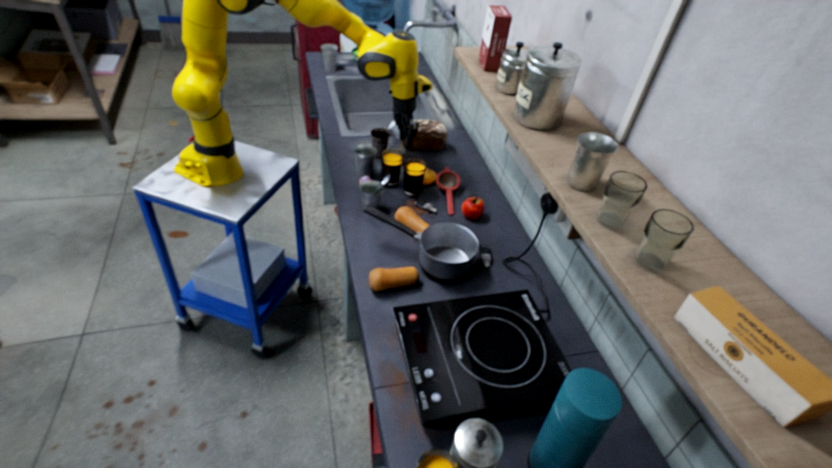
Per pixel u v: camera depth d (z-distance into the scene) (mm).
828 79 702
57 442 1800
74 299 2228
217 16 1379
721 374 665
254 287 1823
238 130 3324
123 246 2477
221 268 2000
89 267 2365
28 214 2586
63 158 2938
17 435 1817
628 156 1044
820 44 709
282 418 1903
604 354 1204
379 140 1695
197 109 1467
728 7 825
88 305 2210
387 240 1445
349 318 2070
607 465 1023
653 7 973
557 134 1088
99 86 3190
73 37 2679
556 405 866
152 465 1755
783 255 771
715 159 865
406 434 1028
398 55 1451
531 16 1415
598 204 913
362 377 2054
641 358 1078
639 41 1014
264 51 4241
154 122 3299
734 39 817
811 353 707
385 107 2304
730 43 824
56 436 1813
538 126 1087
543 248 1436
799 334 729
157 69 3825
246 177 1751
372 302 1270
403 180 1670
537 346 1139
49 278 2303
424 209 1558
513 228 1536
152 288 2303
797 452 601
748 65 798
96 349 2059
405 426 1040
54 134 3098
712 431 937
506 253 1449
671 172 960
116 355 2045
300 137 3334
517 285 1359
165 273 1919
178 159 1792
